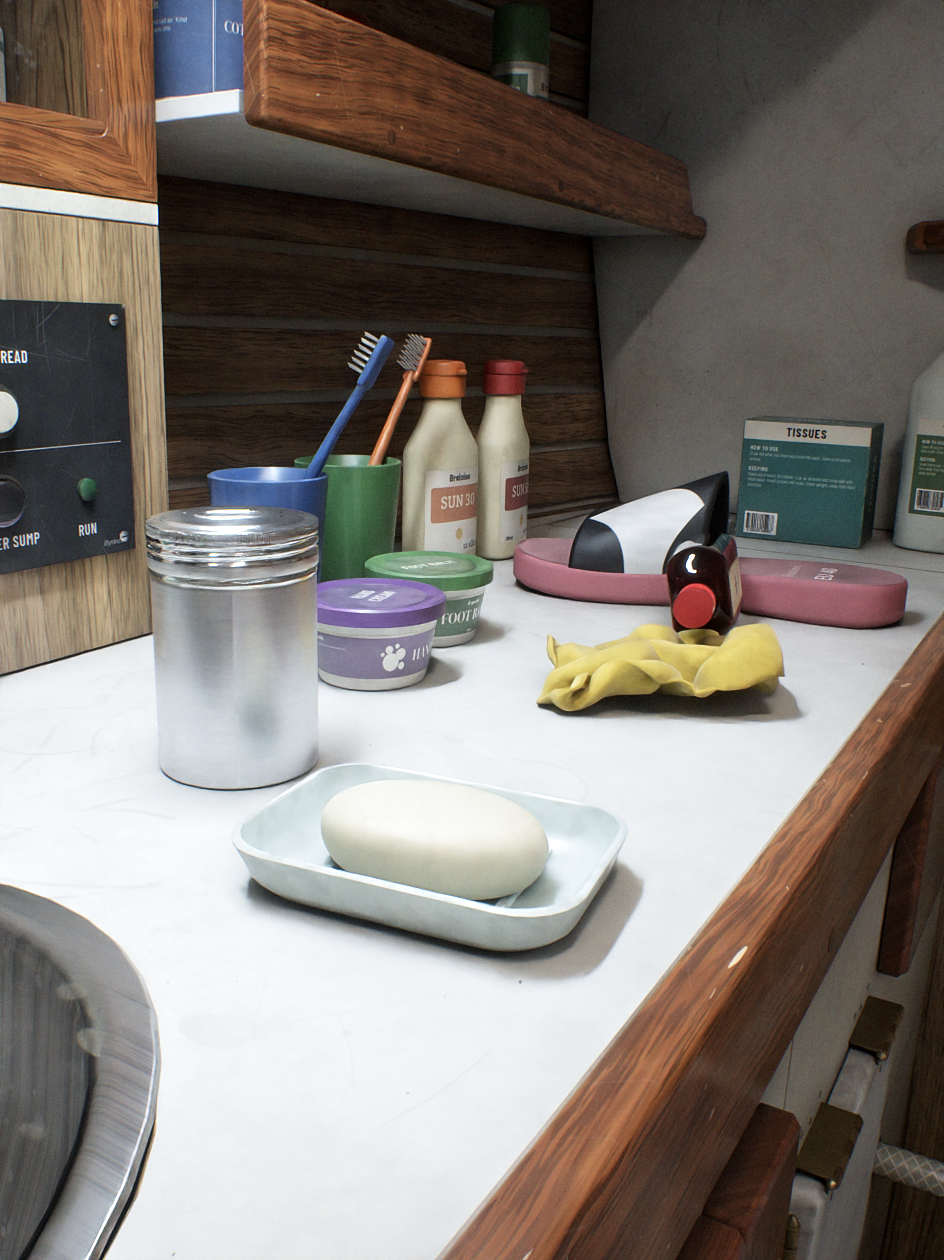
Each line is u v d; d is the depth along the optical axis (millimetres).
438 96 685
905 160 1016
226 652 416
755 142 1083
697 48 1092
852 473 971
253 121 564
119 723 502
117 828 395
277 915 339
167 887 354
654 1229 224
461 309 1048
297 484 611
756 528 1023
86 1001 292
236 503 610
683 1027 234
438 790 363
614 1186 195
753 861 318
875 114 1021
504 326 1108
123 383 598
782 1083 423
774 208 1087
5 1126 325
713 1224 326
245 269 857
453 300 1039
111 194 577
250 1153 238
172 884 356
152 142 595
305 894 336
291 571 420
